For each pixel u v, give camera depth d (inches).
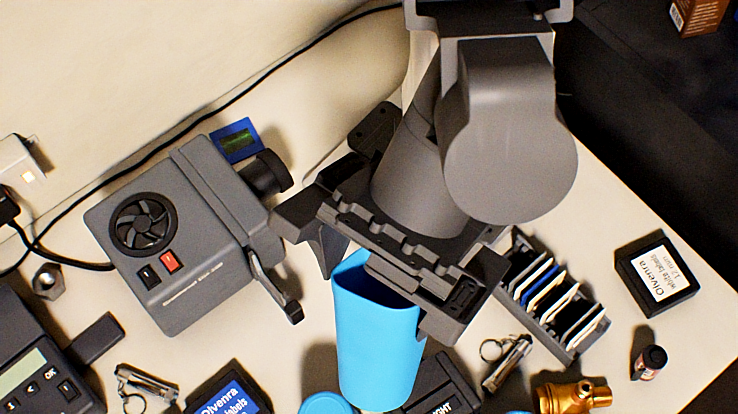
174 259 32.92
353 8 43.23
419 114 17.61
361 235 17.74
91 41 33.36
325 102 40.84
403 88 32.46
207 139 35.45
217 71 39.88
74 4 31.44
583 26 35.54
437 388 32.51
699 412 63.73
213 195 34.21
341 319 22.34
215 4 36.49
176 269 32.78
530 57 14.45
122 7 33.14
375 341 21.98
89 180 39.50
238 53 39.92
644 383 34.23
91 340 35.69
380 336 21.82
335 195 18.43
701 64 34.31
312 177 38.35
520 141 14.42
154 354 35.72
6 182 33.71
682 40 34.87
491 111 14.13
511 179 14.78
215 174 34.63
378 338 21.88
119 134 38.55
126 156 40.02
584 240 37.12
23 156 33.48
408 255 17.85
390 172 18.25
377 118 39.09
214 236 33.42
